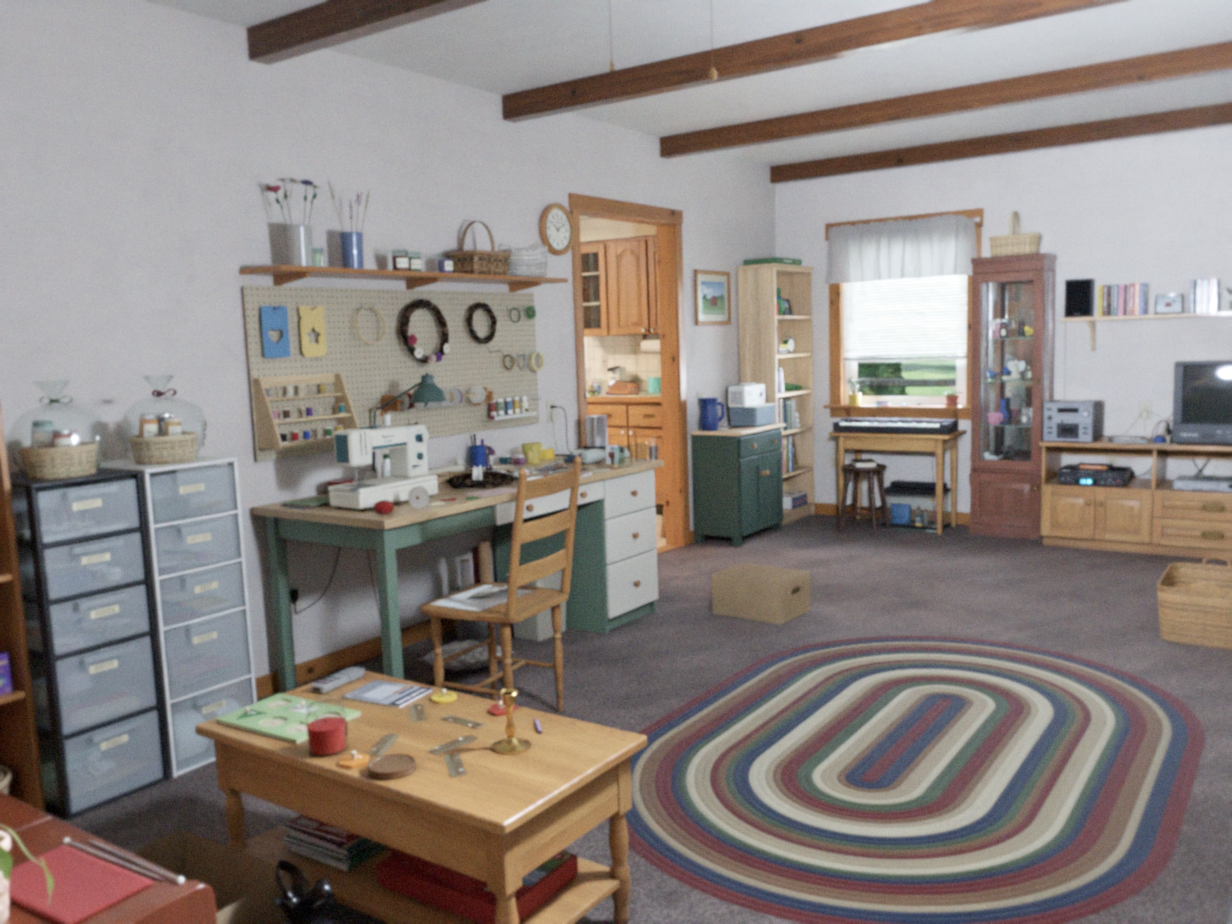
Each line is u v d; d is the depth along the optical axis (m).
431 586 4.739
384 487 3.759
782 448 7.168
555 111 4.855
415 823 2.101
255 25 3.781
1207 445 5.665
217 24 3.718
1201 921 2.288
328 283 4.179
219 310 3.773
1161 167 6.060
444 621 4.801
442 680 3.562
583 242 8.146
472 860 2.017
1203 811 2.799
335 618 4.281
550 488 3.402
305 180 3.926
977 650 4.251
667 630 4.710
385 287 4.432
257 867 2.277
